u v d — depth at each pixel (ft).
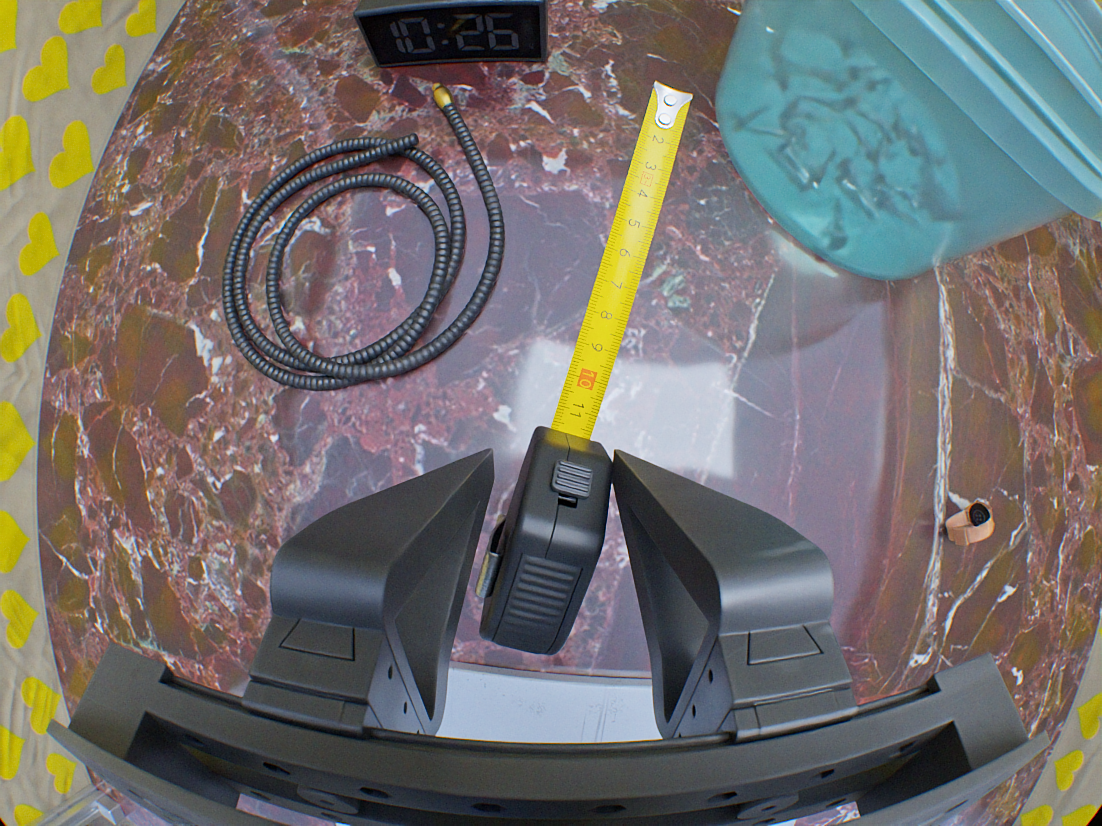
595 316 0.515
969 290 1.155
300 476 1.135
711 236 1.172
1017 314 1.147
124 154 1.240
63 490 1.139
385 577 0.229
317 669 0.202
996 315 1.148
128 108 1.263
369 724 0.190
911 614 1.080
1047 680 1.022
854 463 1.120
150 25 1.193
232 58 1.260
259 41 1.263
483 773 0.168
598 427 1.137
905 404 1.130
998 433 1.117
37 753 0.781
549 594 0.402
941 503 1.105
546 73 1.220
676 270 1.165
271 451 1.141
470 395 1.146
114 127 1.257
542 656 1.093
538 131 1.202
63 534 1.126
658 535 0.328
